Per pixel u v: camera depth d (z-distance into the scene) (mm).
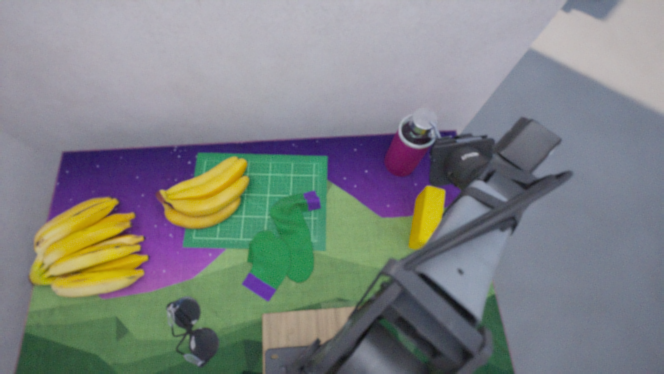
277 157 776
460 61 642
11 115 745
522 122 442
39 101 703
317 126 843
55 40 555
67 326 644
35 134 823
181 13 517
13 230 824
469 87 719
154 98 711
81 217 651
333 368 282
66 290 602
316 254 701
